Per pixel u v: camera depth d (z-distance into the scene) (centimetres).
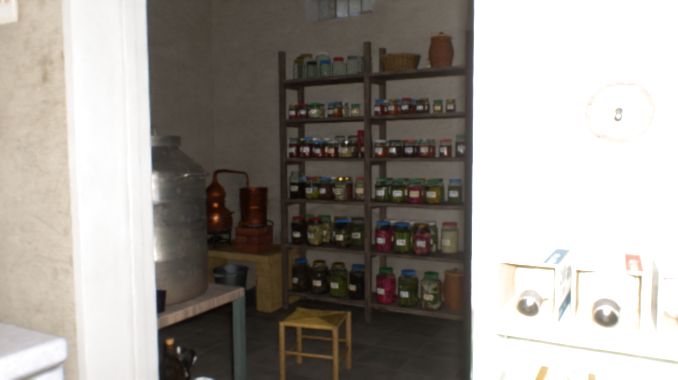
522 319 59.7
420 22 394.7
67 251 119.5
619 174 67.1
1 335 117.3
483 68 74.0
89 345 119.5
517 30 71.6
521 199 72.8
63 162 118.0
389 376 299.4
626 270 56.2
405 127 405.8
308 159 409.3
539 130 71.2
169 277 158.2
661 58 64.1
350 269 436.4
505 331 60.7
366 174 387.3
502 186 73.9
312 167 446.8
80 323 119.0
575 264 59.4
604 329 56.1
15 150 126.0
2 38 125.4
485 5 73.3
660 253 65.6
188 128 465.3
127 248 127.9
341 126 431.4
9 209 128.7
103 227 121.9
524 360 73.5
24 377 109.5
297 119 411.5
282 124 418.5
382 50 403.8
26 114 123.1
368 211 388.6
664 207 65.0
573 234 70.1
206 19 481.2
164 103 440.5
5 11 122.8
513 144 72.8
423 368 309.9
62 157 118.1
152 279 135.0
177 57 451.7
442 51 363.2
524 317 62.1
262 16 460.0
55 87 117.6
